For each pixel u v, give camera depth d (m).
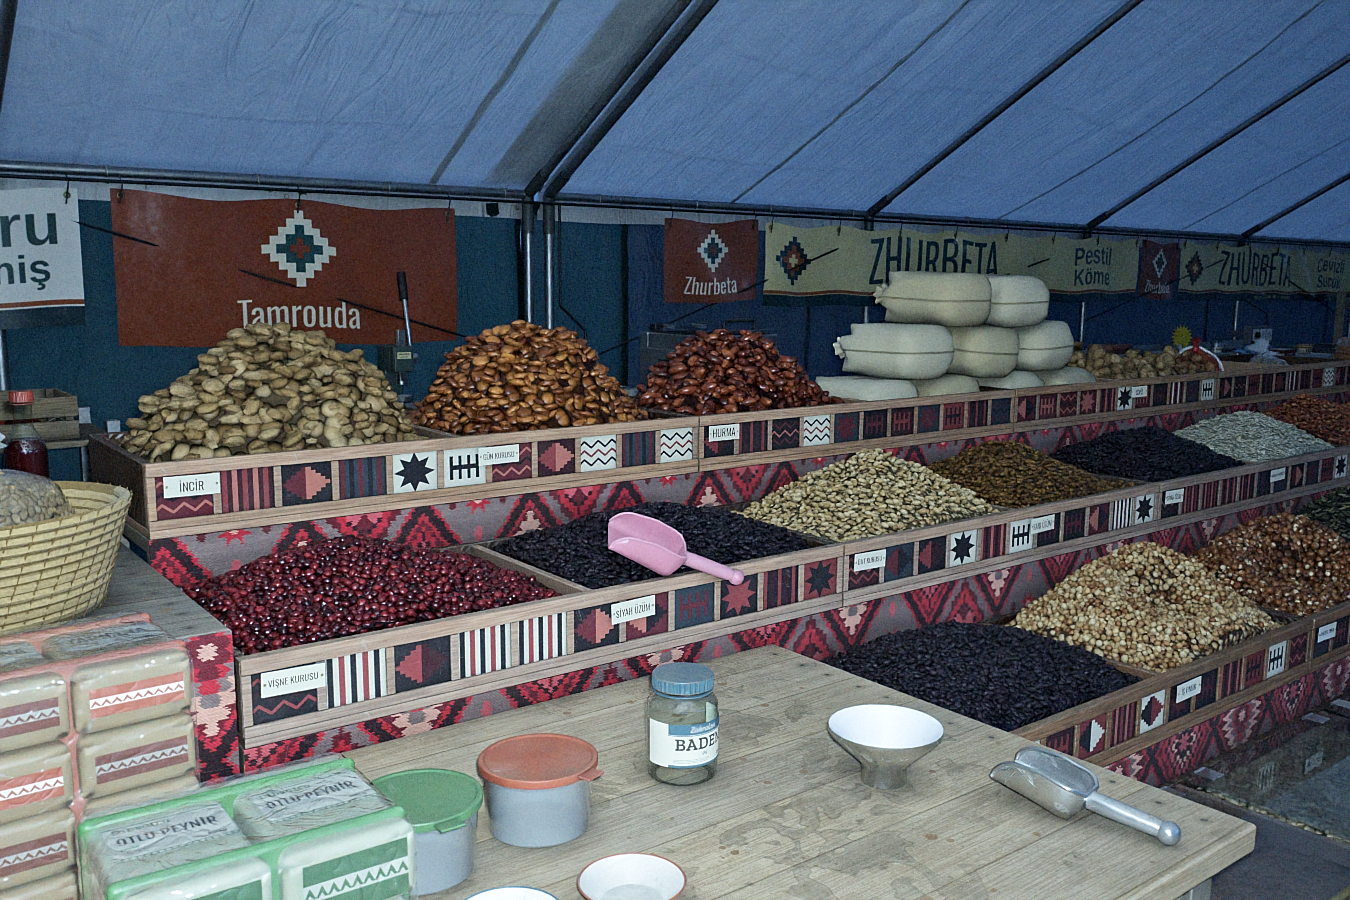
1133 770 1.876
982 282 2.824
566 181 4.712
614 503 2.149
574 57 4.045
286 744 1.397
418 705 1.501
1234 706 2.072
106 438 1.941
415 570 1.595
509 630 1.579
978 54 4.778
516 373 2.106
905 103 4.944
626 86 4.286
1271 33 5.330
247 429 1.780
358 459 1.833
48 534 1.275
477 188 4.606
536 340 2.177
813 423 2.452
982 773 1.390
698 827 1.247
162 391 1.877
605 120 4.422
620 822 1.257
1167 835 1.204
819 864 1.171
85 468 3.610
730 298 5.461
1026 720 1.704
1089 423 3.096
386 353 3.880
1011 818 1.274
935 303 2.770
